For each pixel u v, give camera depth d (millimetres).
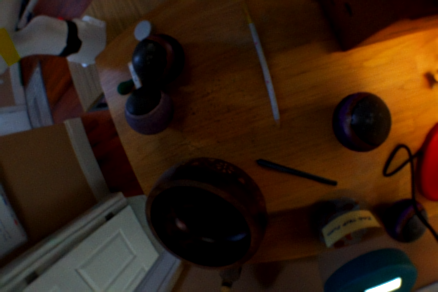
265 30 214
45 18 266
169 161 321
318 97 220
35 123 1831
